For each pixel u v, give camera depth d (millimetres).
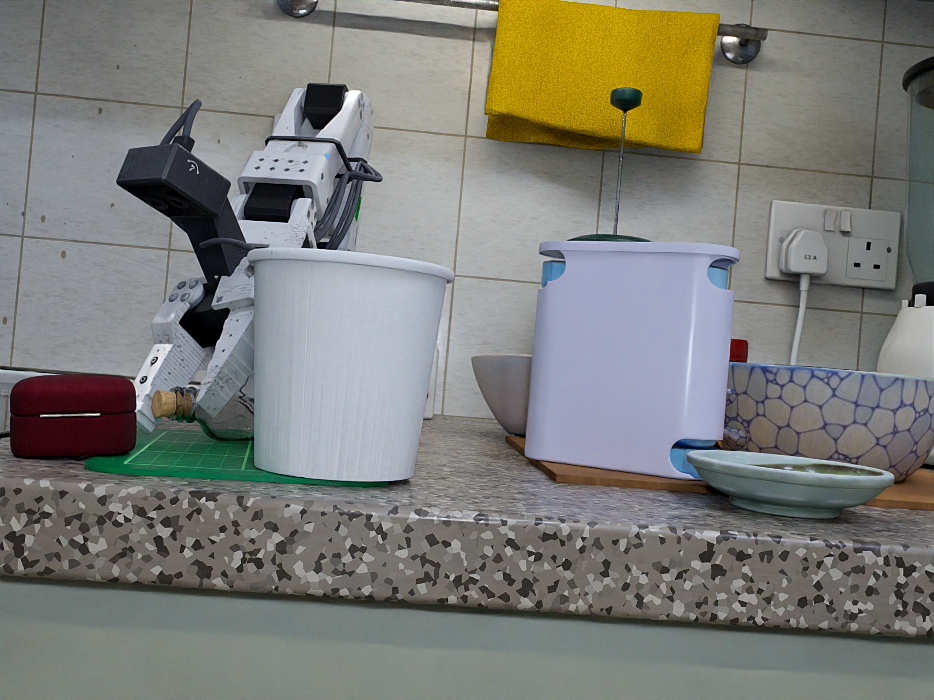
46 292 947
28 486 350
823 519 426
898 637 411
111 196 952
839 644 410
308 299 393
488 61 978
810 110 1000
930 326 814
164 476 387
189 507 353
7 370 916
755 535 369
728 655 406
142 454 432
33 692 388
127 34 955
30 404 401
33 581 388
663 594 364
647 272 519
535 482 473
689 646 405
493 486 443
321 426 395
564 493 440
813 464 482
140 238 954
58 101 950
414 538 358
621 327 524
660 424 511
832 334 999
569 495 434
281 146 624
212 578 353
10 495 349
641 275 520
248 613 394
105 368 950
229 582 354
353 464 398
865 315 1001
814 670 409
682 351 507
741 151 995
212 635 393
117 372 951
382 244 969
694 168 991
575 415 534
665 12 947
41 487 350
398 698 397
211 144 959
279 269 399
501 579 360
